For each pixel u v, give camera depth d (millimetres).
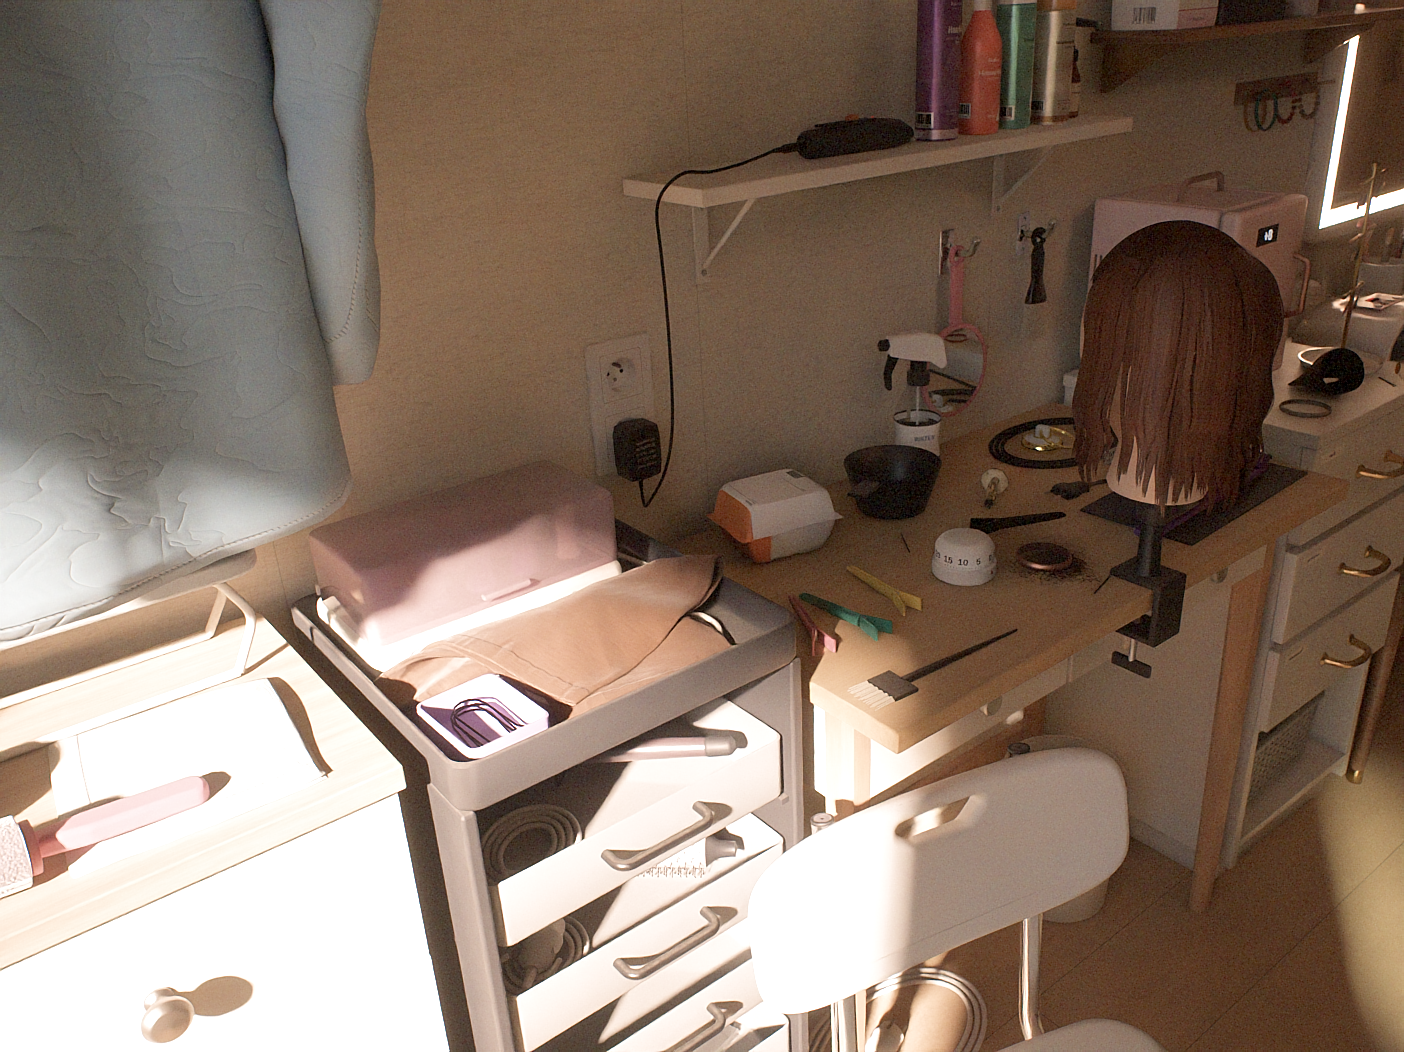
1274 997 1693
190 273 727
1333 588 1738
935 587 1290
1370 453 1673
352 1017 933
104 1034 804
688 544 1423
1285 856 1961
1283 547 1632
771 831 1180
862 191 1471
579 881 1000
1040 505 1478
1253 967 1746
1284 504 1445
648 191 1204
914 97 1478
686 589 1131
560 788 1163
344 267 769
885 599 1271
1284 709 1760
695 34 1251
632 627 1075
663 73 1241
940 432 1711
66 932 757
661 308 1331
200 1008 845
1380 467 1711
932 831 1122
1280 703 1743
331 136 723
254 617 1007
